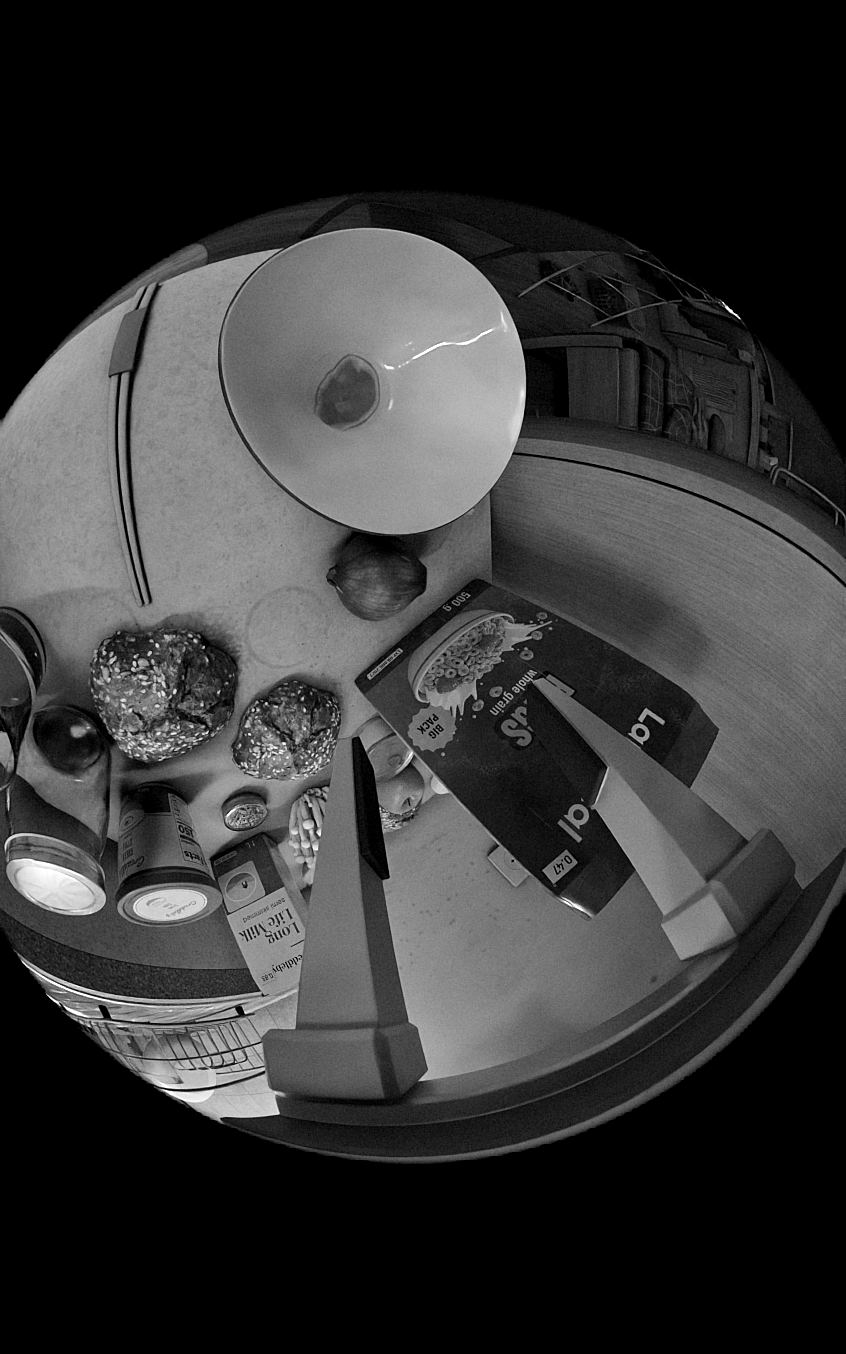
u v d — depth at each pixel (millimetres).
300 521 201
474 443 177
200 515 156
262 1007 347
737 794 226
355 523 145
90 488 99
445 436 180
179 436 120
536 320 759
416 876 535
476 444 177
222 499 160
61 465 76
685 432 837
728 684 206
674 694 195
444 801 637
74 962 70
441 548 294
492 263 490
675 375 633
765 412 994
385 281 85
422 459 183
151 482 125
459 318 115
